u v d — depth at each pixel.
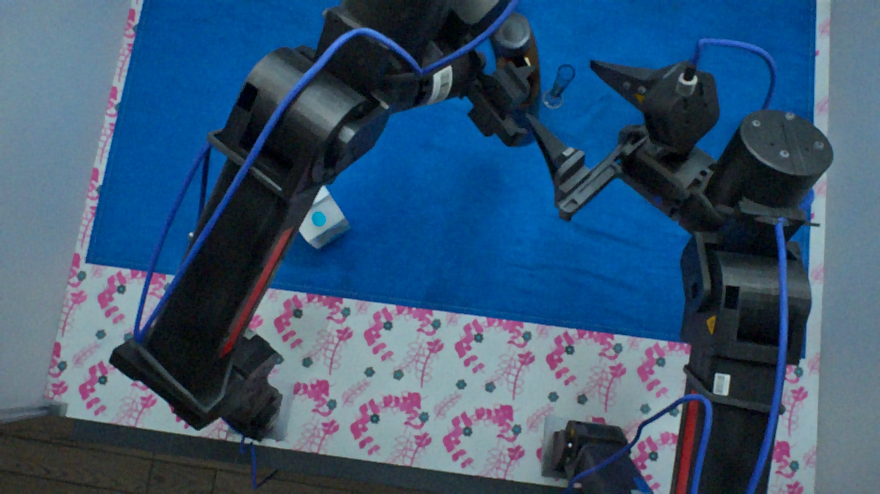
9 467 1.564
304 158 0.361
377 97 0.394
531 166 0.944
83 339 0.905
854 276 0.847
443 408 0.889
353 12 0.379
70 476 1.561
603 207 0.934
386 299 0.913
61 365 0.899
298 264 0.921
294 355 0.901
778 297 0.408
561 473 0.862
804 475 0.874
